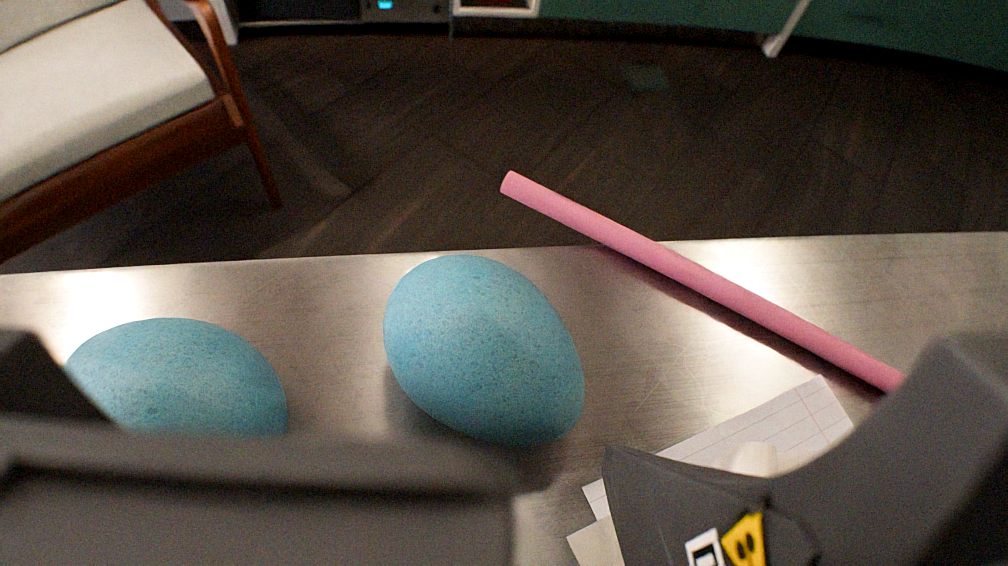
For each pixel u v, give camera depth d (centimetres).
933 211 161.7
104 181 91.2
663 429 20.5
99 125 84.3
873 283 25.6
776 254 25.7
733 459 16.9
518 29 179.5
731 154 161.5
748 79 183.7
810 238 26.6
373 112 152.8
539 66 172.2
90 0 105.3
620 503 12.8
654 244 23.6
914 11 177.5
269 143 142.5
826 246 26.4
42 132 79.9
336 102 153.3
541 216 140.1
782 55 195.6
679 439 20.4
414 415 19.7
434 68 165.8
